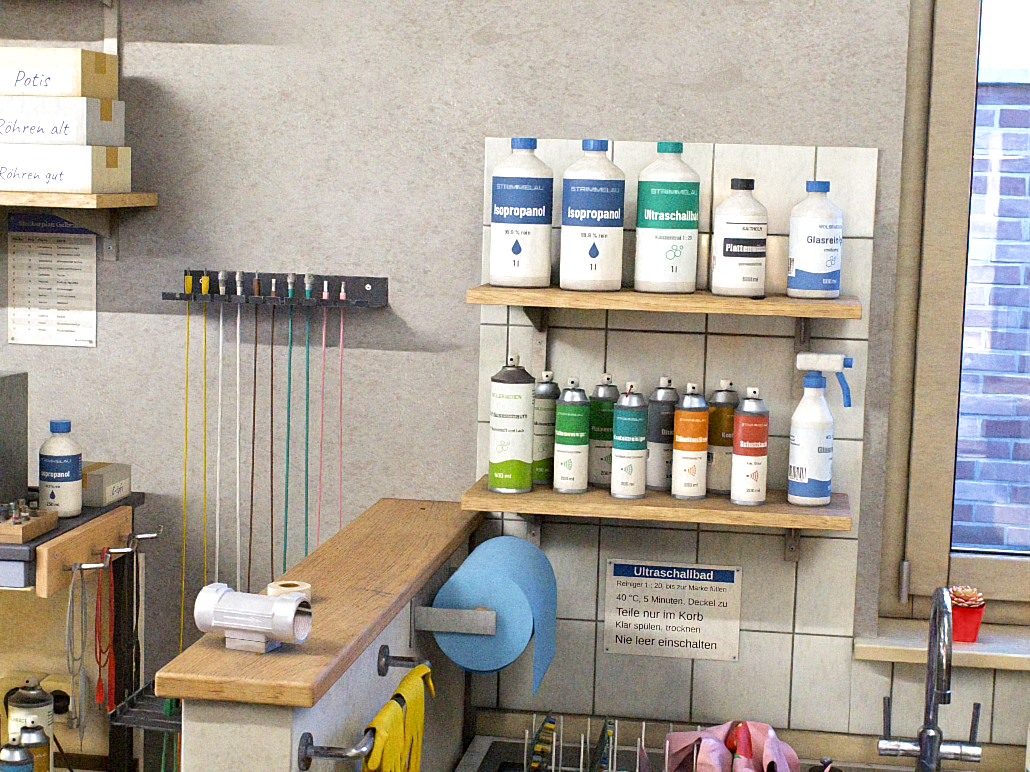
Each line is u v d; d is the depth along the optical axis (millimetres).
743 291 2723
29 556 2552
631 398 2763
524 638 2546
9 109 2788
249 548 2979
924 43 2940
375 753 2023
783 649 2933
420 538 2689
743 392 2898
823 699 2933
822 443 2740
